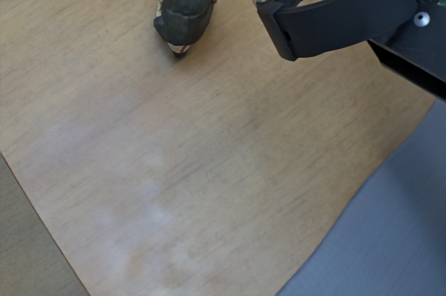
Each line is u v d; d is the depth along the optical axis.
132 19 0.524
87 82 0.505
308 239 0.434
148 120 0.487
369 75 0.481
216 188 0.459
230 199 0.454
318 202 0.445
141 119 0.488
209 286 0.429
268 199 0.451
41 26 0.531
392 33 0.173
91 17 0.529
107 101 0.497
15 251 1.050
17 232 1.064
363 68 0.484
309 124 0.471
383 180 0.443
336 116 0.471
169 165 0.470
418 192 0.436
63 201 0.467
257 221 0.445
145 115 0.489
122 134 0.484
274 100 0.482
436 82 0.172
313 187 0.450
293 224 0.441
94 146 0.483
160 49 0.510
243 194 0.455
